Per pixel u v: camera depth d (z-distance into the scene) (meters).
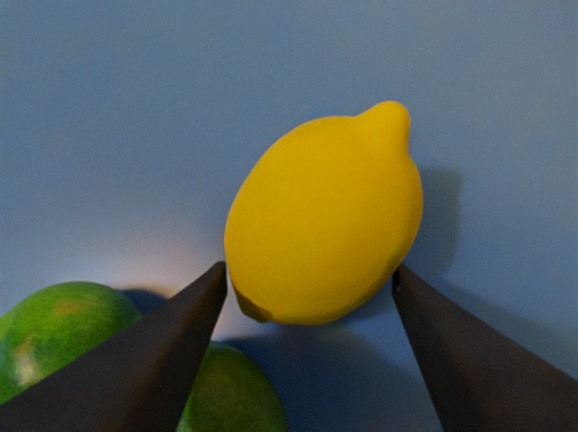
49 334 0.132
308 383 0.171
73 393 0.075
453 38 0.201
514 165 0.186
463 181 0.186
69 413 0.070
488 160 0.187
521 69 0.196
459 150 0.189
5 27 0.220
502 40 0.200
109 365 0.084
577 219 0.179
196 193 0.193
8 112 0.208
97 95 0.207
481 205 0.183
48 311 0.136
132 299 0.184
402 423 0.166
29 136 0.205
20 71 0.213
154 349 0.091
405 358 0.171
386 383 0.169
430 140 0.191
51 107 0.207
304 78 0.202
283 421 0.139
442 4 0.206
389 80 0.199
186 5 0.215
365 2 0.209
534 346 0.169
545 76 0.194
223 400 0.126
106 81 0.209
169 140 0.199
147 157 0.198
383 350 0.172
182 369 0.102
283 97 0.200
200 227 0.189
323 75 0.202
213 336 0.178
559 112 0.190
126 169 0.197
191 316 0.111
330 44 0.205
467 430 0.081
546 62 0.196
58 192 0.197
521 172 0.185
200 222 0.189
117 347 0.092
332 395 0.170
